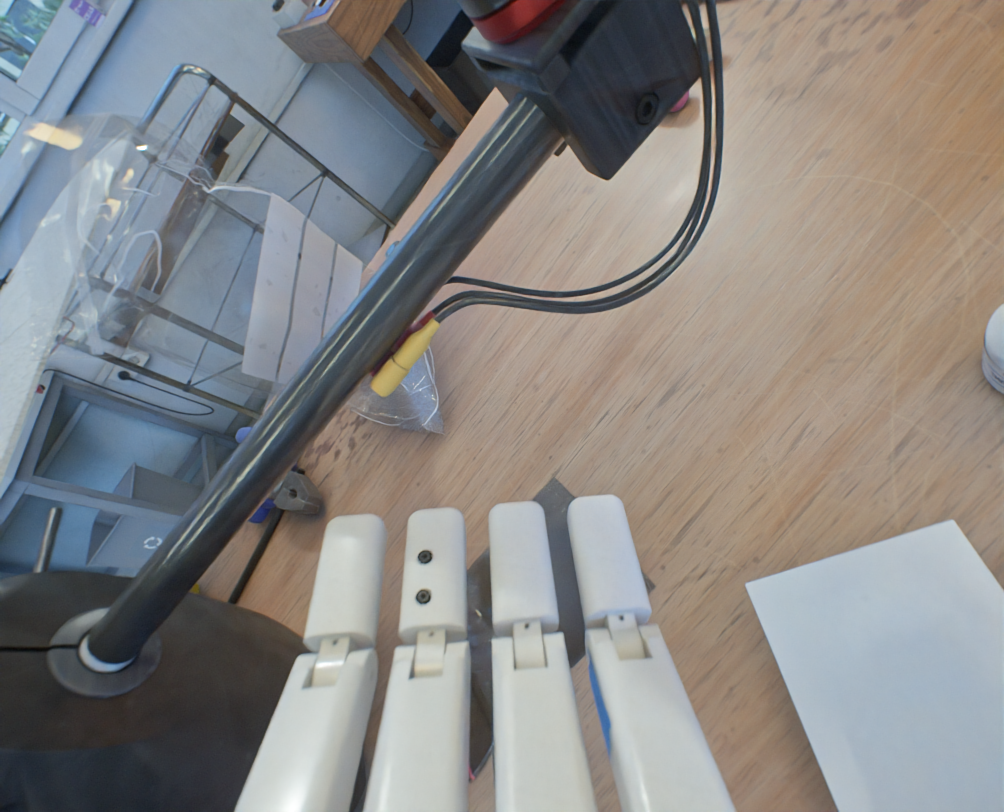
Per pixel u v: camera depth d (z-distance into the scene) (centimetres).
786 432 17.2
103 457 215.9
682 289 22.3
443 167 43.3
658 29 9.5
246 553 38.3
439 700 8.9
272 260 24.1
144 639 14.2
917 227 17.1
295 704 9.0
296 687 9.3
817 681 12.1
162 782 14.1
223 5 165.7
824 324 17.8
